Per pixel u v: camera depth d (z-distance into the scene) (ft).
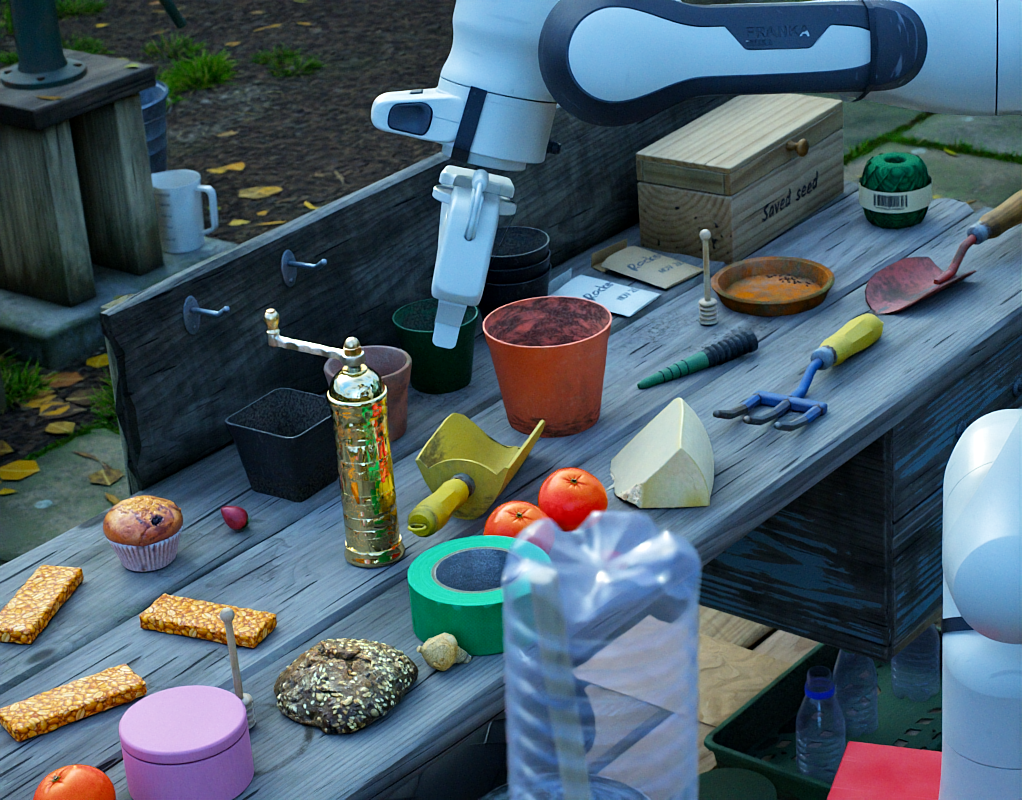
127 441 7.882
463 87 5.764
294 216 17.961
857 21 5.414
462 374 8.464
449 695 6.665
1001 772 6.313
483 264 5.648
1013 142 18.329
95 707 6.680
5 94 15.663
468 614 6.788
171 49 21.889
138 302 7.736
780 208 9.595
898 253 9.358
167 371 7.898
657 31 5.402
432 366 8.407
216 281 7.984
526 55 5.739
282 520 7.690
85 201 16.510
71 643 7.077
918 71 5.473
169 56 21.875
